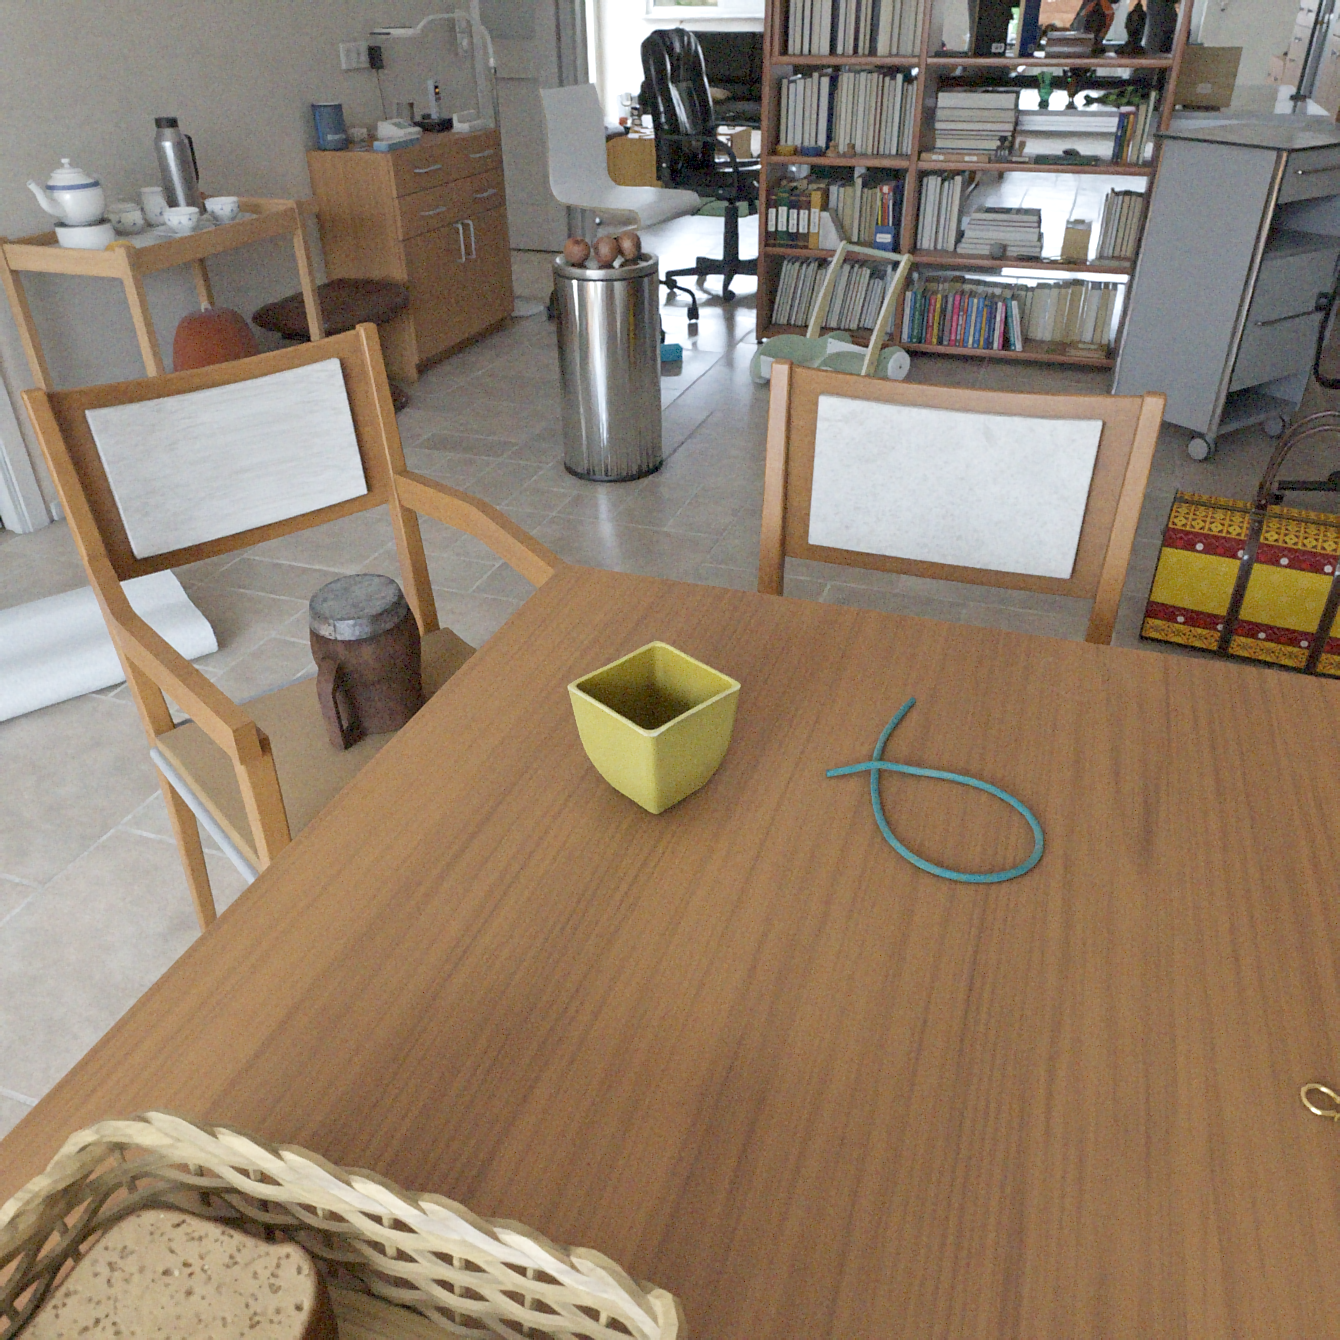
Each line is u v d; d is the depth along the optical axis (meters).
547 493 3.235
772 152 4.205
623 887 0.724
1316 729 0.866
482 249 4.411
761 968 0.663
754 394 3.985
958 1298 0.496
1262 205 2.999
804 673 0.945
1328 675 2.347
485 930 0.693
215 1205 0.538
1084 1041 0.615
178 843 1.560
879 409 1.308
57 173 2.713
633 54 11.373
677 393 4.005
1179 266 3.252
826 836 0.765
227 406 1.408
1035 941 0.679
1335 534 2.261
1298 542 2.263
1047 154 3.972
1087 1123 0.571
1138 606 2.613
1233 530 2.312
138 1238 0.468
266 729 1.408
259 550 2.930
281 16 3.623
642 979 0.657
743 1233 0.523
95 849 1.919
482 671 0.954
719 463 3.419
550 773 0.830
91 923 1.767
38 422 1.252
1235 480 3.256
